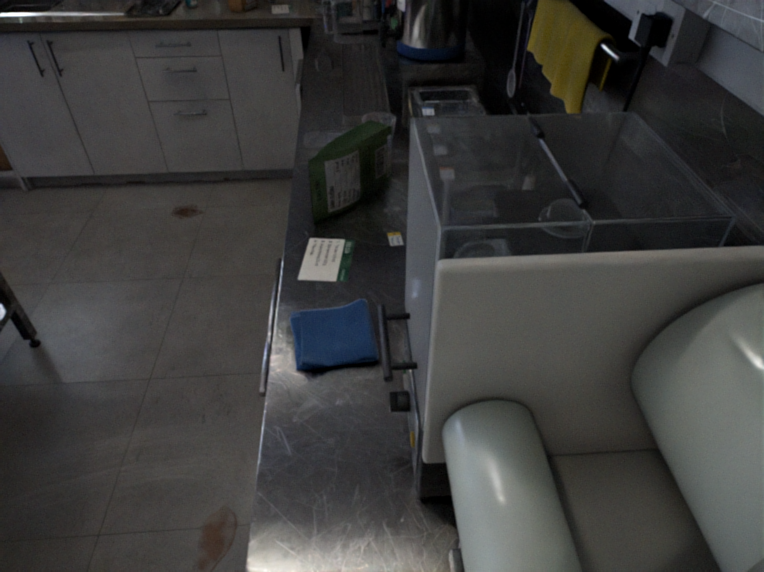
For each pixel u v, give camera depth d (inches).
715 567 14.76
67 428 75.94
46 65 105.34
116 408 78.49
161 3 106.41
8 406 78.69
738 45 24.36
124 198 120.56
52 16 102.18
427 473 28.96
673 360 12.86
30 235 110.04
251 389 81.14
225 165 121.83
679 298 12.95
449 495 31.26
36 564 62.30
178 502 67.91
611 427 16.36
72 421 76.81
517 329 13.24
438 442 16.22
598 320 13.24
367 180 53.43
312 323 41.01
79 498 68.26
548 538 12.11
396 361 38.82
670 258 12.20
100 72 106.91
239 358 85.70
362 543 29.21
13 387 81.26
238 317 92.58
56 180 123.59
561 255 12.23
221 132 116.72
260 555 28.72
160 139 116.76
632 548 15.13
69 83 107.84
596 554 15.00
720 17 12.39
